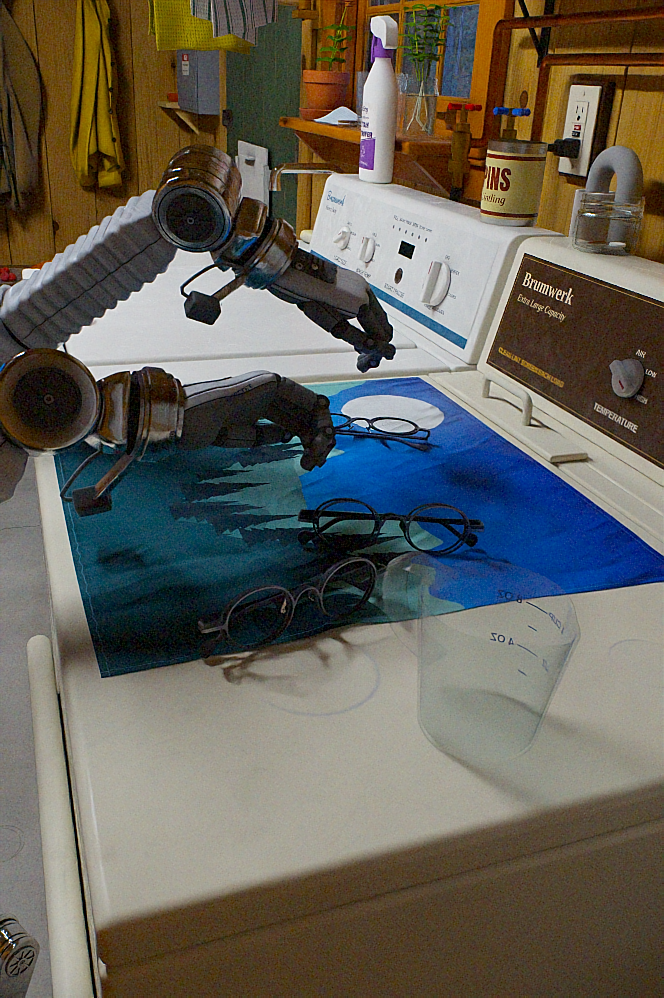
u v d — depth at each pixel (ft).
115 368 3.464
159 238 2.392
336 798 1.452
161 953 1.273
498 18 4.634
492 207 3.730
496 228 3.693
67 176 12.107
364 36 6.735
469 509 2.458
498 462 2.775
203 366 3.541
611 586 2.112
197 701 1.658
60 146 11.920
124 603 1.945
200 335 3.906
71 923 2.034
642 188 3.623
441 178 5.125
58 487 2.467
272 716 1.630
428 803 1.451
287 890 1.306
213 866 1.316
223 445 2.112
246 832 1.378
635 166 3.581
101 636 1.828
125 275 2.479
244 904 1.286
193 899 1.265
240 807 1.424
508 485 2.618
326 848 1.357
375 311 2.576
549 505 2.506
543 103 4.256
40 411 1.782
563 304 3.187
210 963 1.315
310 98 6.563
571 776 1.524
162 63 11.907
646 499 2.581
